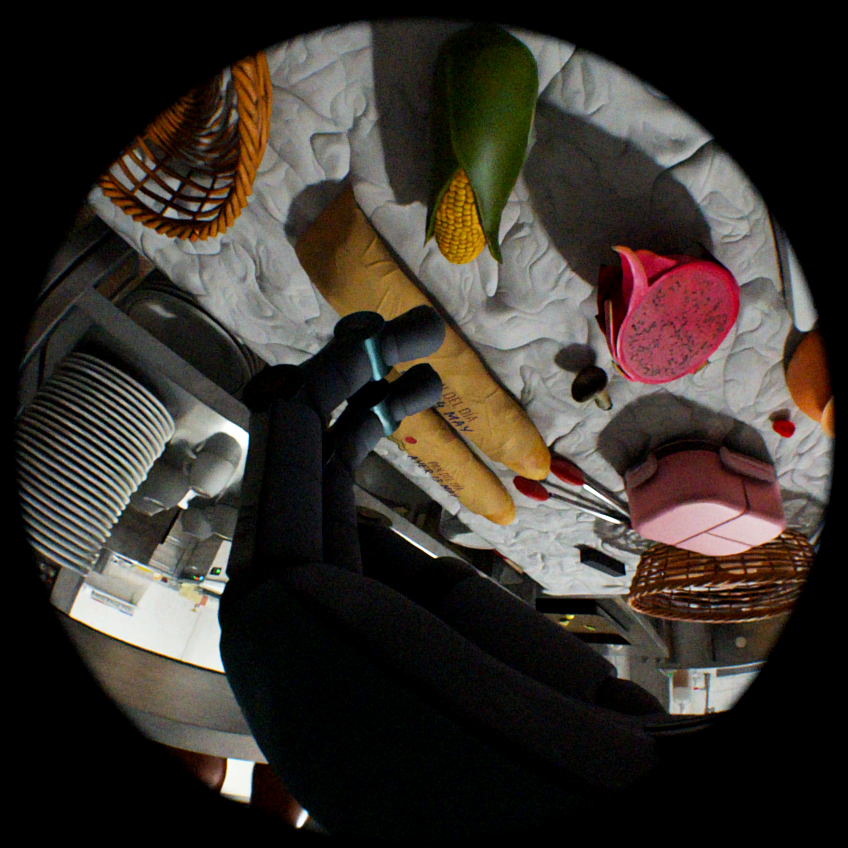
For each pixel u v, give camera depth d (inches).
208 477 19.49
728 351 11.62
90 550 12.65
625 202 8.92
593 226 9.65
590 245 10.11
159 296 17.28
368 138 8.94
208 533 29.50
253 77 6.32
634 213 9.08
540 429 17.23
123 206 8.91
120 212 11.59
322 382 3.48
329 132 8.87
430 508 54.57
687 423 14.84
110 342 13.52
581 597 37.83
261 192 10.53
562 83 7.09
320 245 10.60
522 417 15.38
